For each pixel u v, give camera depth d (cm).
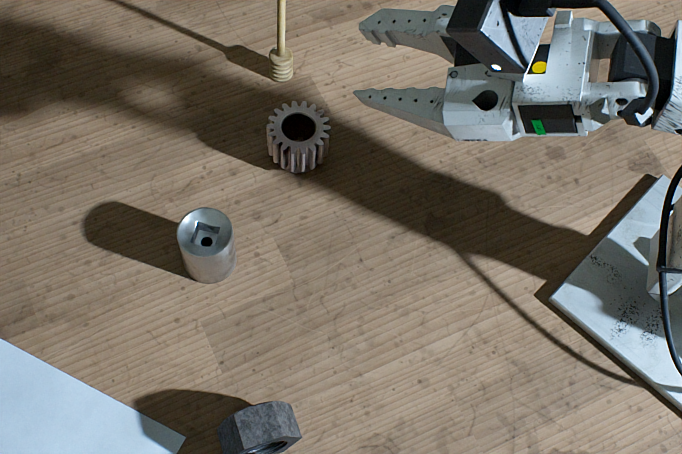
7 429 59.3
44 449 58.8
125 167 69.4
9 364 61.4
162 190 68.7
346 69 75.3
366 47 76.6
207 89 73.5
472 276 66.9
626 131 74.2
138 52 74.8
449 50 51.2
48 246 65.8
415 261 67.2
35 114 71.2
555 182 71.3
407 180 70.5
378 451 60.2
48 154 69.6
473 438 61.1
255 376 62.2
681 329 65.0
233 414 56.2
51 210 67.3
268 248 66.9
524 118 46.8
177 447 59.4
